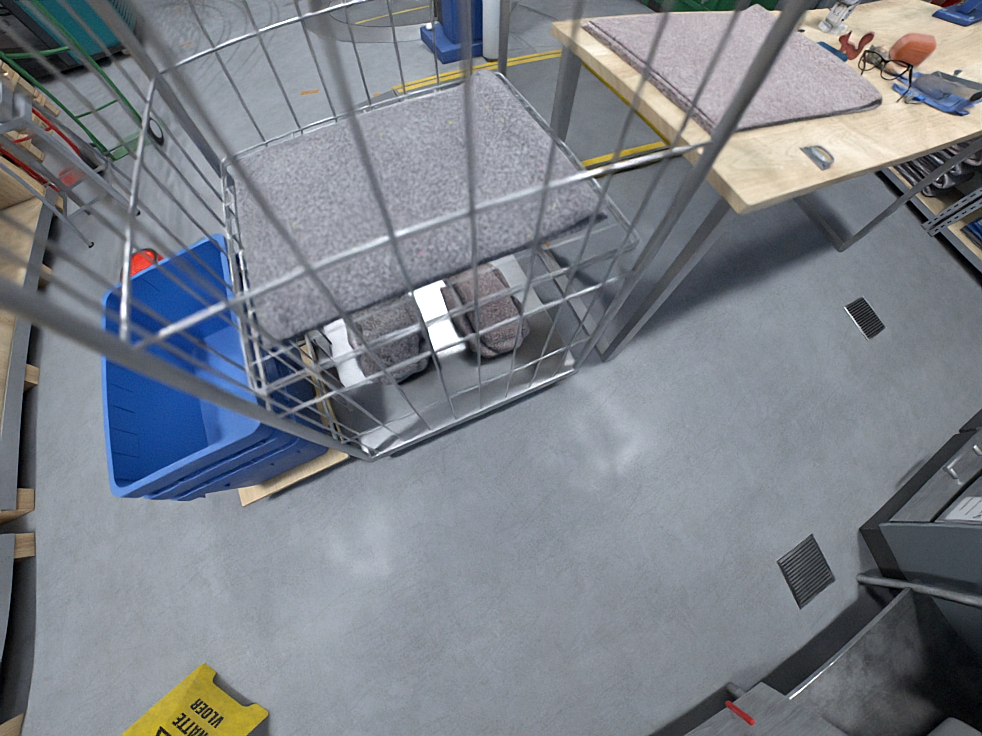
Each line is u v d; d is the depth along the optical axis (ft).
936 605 2.837
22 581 3.488
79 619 3.371
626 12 8.335
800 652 3.337
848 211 5.728
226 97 6.938
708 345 4.692
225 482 2.768
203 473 2.413
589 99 6.389
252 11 8.864
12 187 5.207
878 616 2.864
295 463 3.527
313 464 3.741
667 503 3.985
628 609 3.595
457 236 1.964
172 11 9.483
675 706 3.218
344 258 1.138
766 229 5.462
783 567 3.678
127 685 3.153
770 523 3.874
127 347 1.007
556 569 3.753
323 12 0.543
